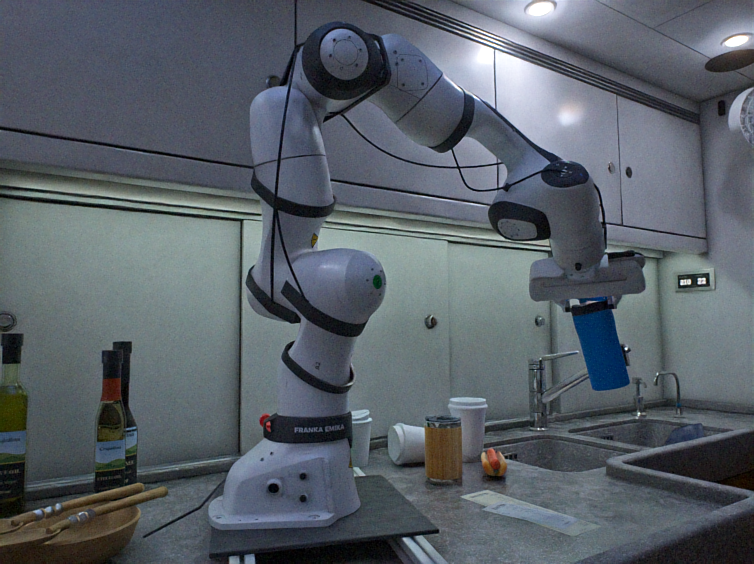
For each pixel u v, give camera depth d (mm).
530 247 1805
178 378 1196
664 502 961
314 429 797
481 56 1474
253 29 1120
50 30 920
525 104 1557
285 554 754
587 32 1591
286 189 801
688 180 2015
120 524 797
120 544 719
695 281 2087
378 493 906
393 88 850
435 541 795
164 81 1016
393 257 1504
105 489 903
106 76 963
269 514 774
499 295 1744
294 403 809
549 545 776
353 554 752
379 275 798
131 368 1146
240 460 826
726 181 2015
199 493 1041
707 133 2077
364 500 870
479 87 1462
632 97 1856
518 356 1771
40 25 913
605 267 974
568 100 1665
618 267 966
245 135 1095
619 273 973
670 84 1939
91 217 1126
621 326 2054
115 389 930
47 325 1070
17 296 1047
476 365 1670
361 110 1251
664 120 1955
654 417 1858
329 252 812
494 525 857
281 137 722
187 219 1231
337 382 823
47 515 740
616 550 682
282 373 827
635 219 1813
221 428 1239
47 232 1081
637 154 1846
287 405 815
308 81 787
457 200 1408
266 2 1141
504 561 725
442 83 863
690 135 2047
